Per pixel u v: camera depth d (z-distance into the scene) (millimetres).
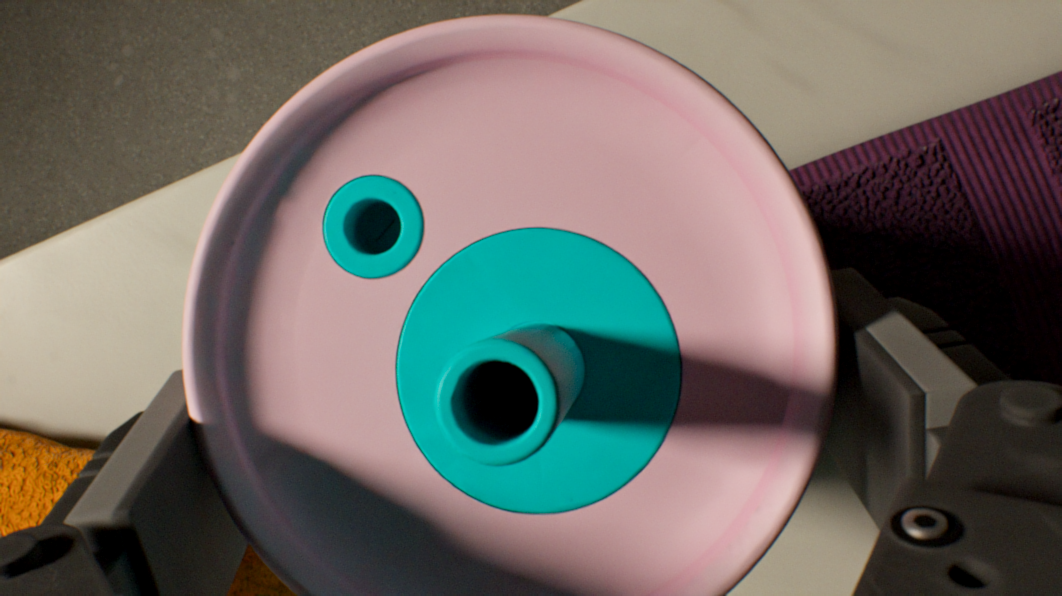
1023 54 232
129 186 1200
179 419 108
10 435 237
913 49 235
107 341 254
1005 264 226
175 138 1195
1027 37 232
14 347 256
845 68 236
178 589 99
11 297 256
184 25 1197
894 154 229
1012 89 226
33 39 1217
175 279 252
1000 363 226
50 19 1215
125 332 253
